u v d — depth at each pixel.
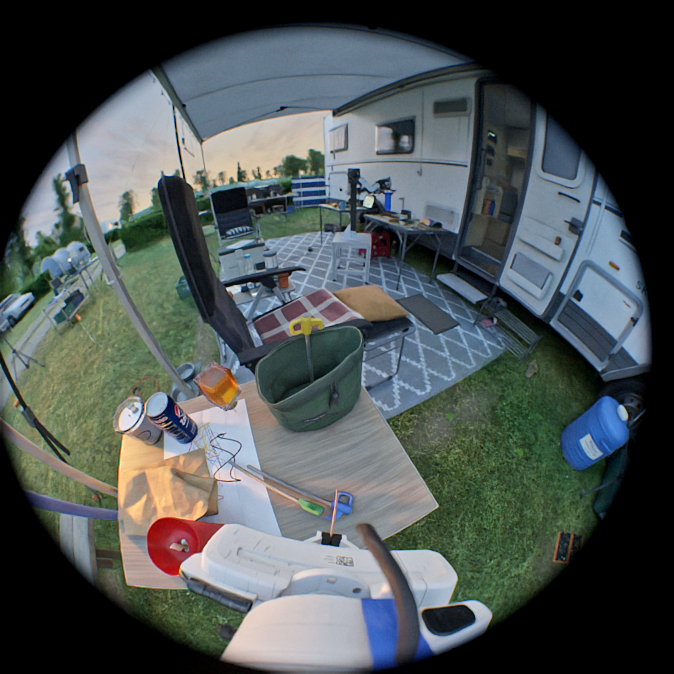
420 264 2.805
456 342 1.610
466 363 1.440
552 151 0.511
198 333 1.823
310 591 0.083
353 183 1.707
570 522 0.442
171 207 0.321
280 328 1.052
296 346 0.395
